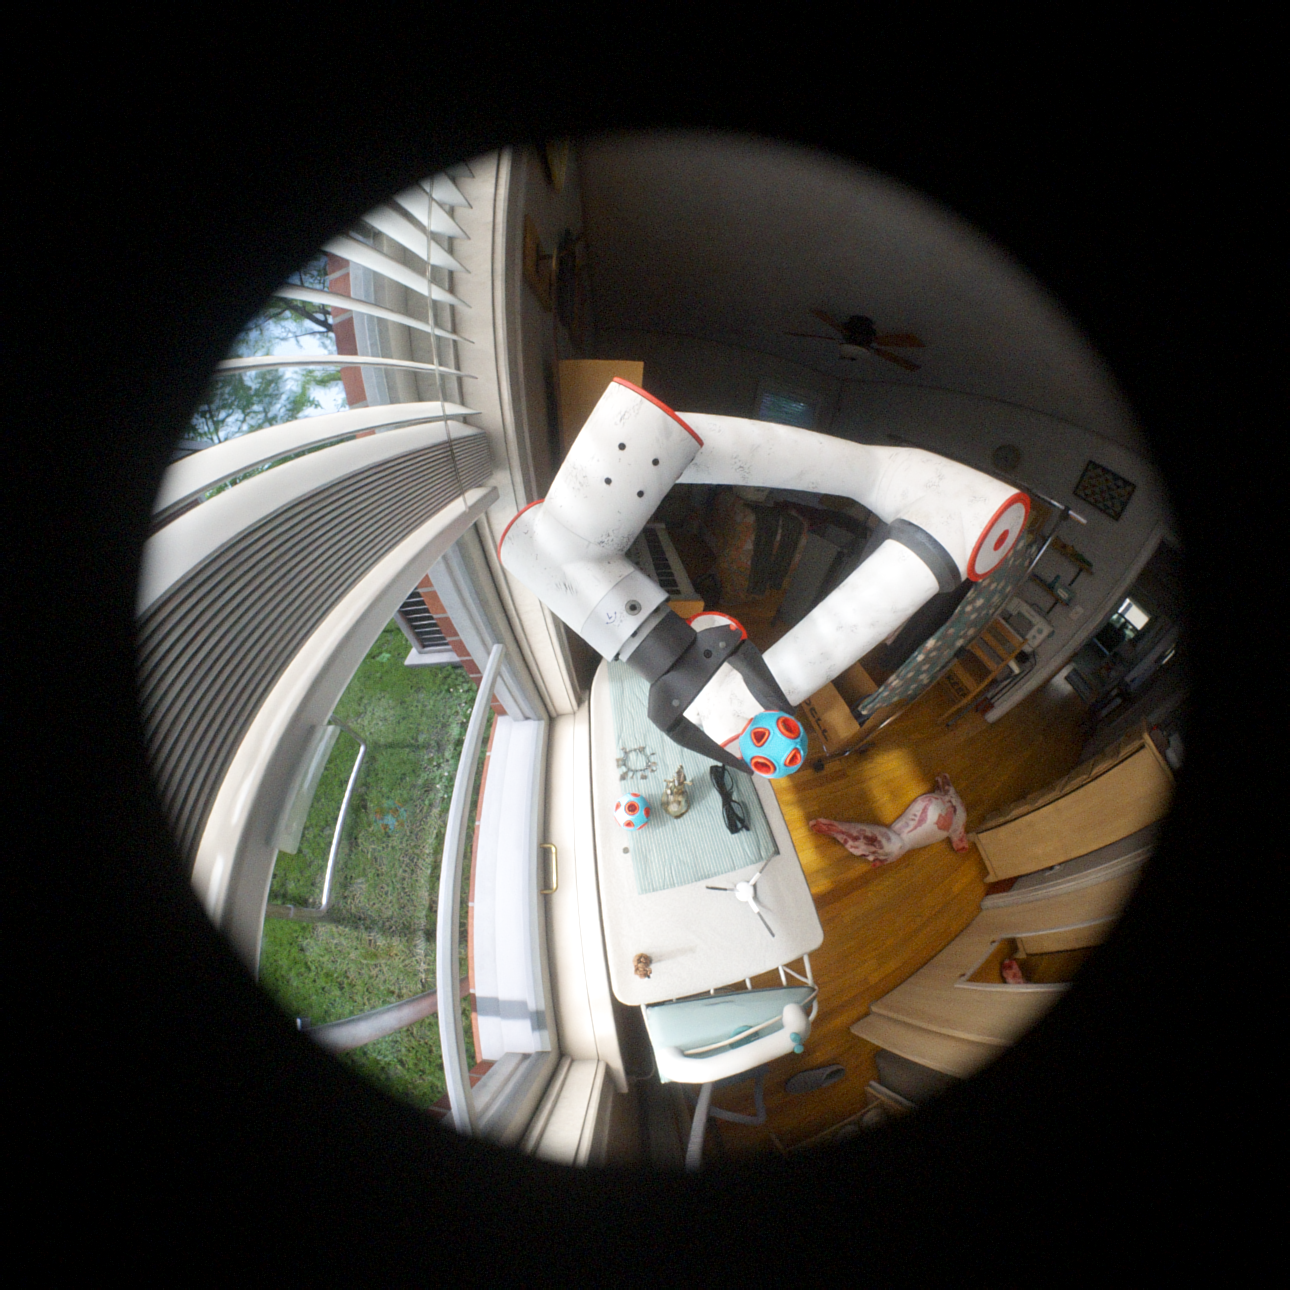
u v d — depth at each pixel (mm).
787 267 721
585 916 441
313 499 76
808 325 1377
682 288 1150
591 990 332
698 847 419
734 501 2474
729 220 454
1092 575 770
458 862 240
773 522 2151
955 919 726
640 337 2138
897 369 1582
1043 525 1066
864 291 709
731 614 2365
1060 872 452
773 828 447
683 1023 201
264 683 57
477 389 241
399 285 105
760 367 2494
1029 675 1322
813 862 1049
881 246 351
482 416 267
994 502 163
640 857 401
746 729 245
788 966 726
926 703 1792
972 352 731
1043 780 1205
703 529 3119
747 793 493
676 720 227
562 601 204
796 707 369
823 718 1312
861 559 1000
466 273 132
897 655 874
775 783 1339
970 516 186
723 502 2646
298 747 69
